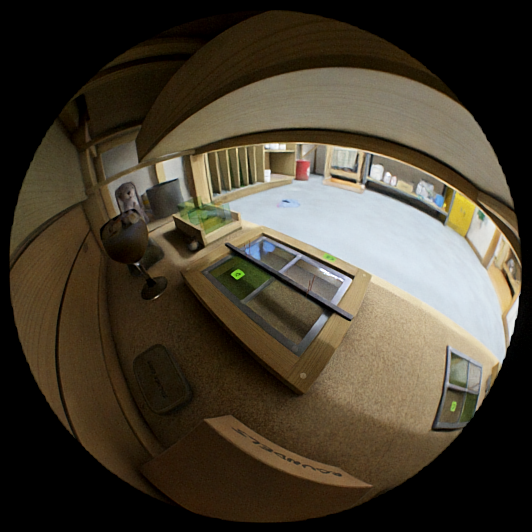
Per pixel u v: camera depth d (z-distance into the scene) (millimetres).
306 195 1486
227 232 483
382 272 603
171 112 125
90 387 62
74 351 73
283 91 74
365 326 238
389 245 777
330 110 107
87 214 303
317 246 765
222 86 70
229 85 67
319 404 152
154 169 993
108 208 756
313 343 190
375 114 78
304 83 56
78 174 177
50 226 79
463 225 1006
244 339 199
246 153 1207
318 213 1103
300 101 95
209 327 254
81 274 191
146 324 248
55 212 75
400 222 1082
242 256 345
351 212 1155
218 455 55
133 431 69
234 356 215
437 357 143
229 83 65
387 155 177
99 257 360
